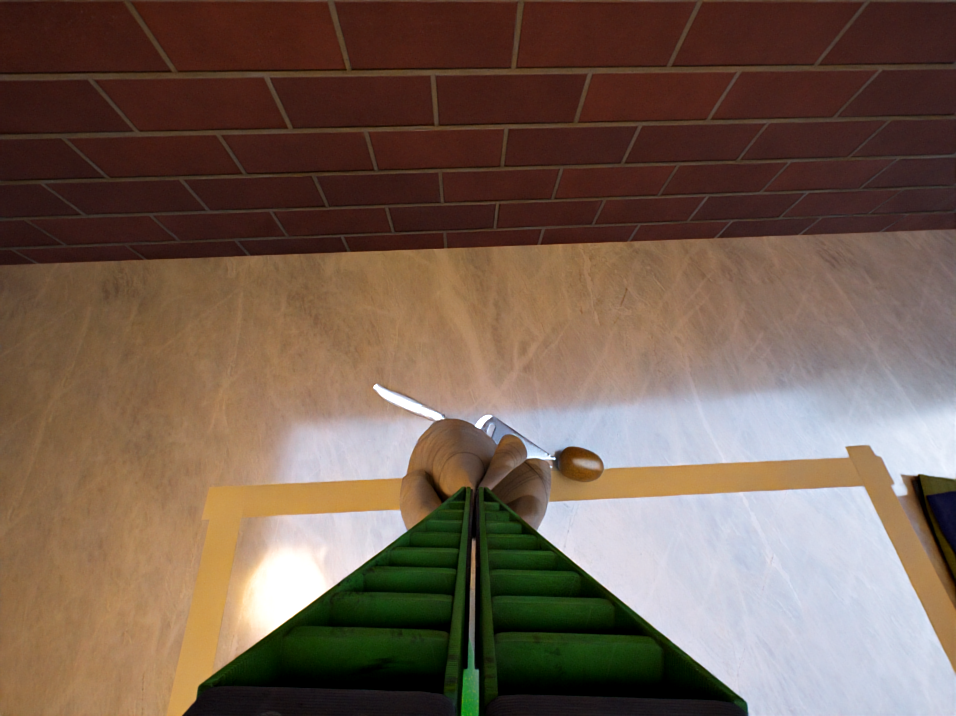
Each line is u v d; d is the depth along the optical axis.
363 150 0.550
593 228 0.760
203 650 0.334
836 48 0.467
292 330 0.474
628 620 0.061
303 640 0.054
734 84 0.500
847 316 0.511
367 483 0.398
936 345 0.496
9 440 0.405
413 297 0.501
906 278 0.543
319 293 0.499
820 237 0.572
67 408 0.422
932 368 0.481
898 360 0.484
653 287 0.521
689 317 0.502
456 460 0.207
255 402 0.432
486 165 0.592
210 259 0.517
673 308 0.507
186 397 0.432
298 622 0.057
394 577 0.075
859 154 0.632
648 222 0.756
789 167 0.647
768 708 0.329
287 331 0.473
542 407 0.441
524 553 0.085
